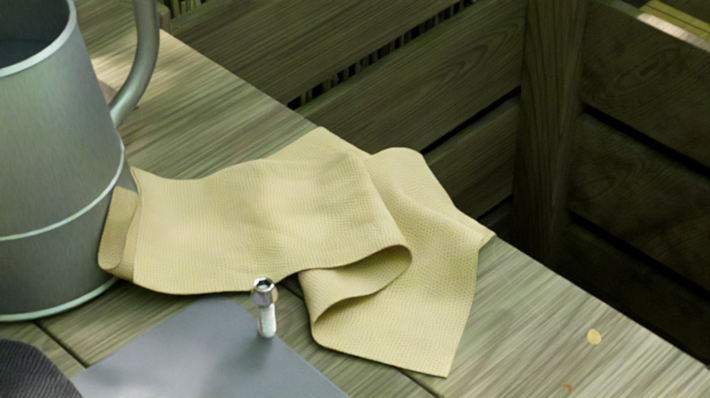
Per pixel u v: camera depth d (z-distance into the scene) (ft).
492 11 5.137
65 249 2.566
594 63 5.295
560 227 5.903
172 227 2.791
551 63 5.346
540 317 2.611
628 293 5.816
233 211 2.817
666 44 4.977
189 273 2.681
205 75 3.237
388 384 2.491
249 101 3.155
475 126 5.504
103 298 2.675
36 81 2.382
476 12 5.071
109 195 2.615
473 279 2.626
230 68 4.214
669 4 4.874
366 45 4.665
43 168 2.463
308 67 4.491
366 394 2.474
